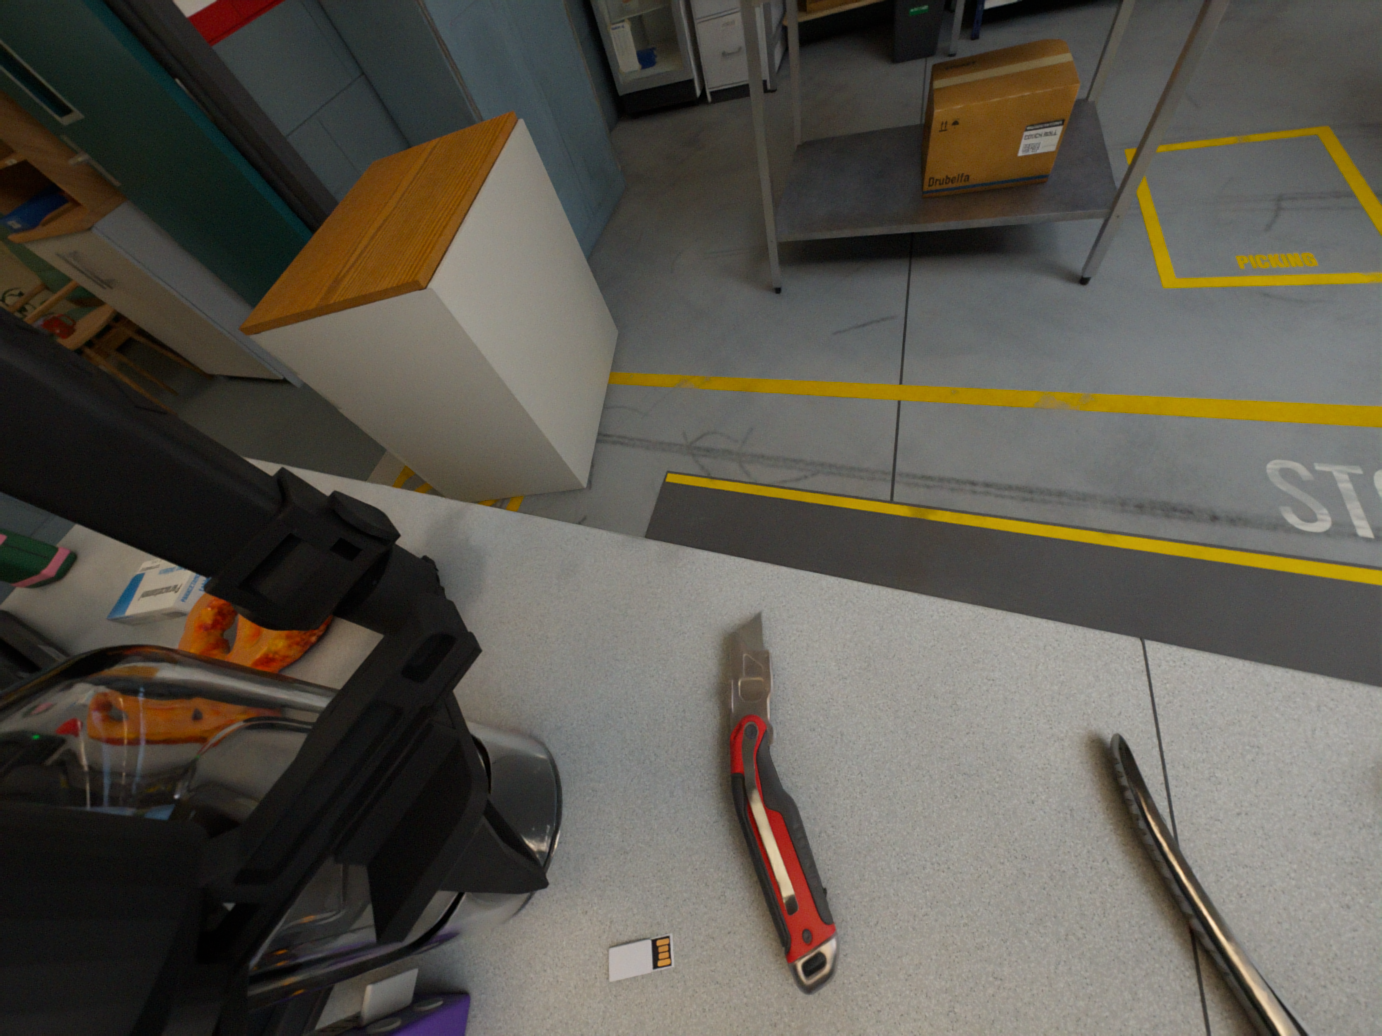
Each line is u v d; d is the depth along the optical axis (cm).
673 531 143.7
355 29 158.1
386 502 47.1
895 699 26.4
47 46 134.9
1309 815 20.0
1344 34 171.6
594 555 36.9
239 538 25.2
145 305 227.4
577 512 158.6
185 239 194.1
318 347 115.7
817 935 21.0
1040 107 129.2
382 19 152.8
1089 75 201.6
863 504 130.9
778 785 24.3
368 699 9.8
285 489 27.5
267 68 144.4
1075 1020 19.0
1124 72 196.0
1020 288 154.3
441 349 114.2
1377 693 21.3
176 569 47.4
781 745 26.8
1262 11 191.1
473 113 169.1
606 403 182.0
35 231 198.6
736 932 23.3
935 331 155.1
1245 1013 18.0
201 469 23.3
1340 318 120.8
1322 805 20.1
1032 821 22.3
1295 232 136.7
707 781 26.9
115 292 226.3
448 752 10.7
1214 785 21.3
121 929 7.4
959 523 120.9
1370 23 170.8
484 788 10.1
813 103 257.7
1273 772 21.0
